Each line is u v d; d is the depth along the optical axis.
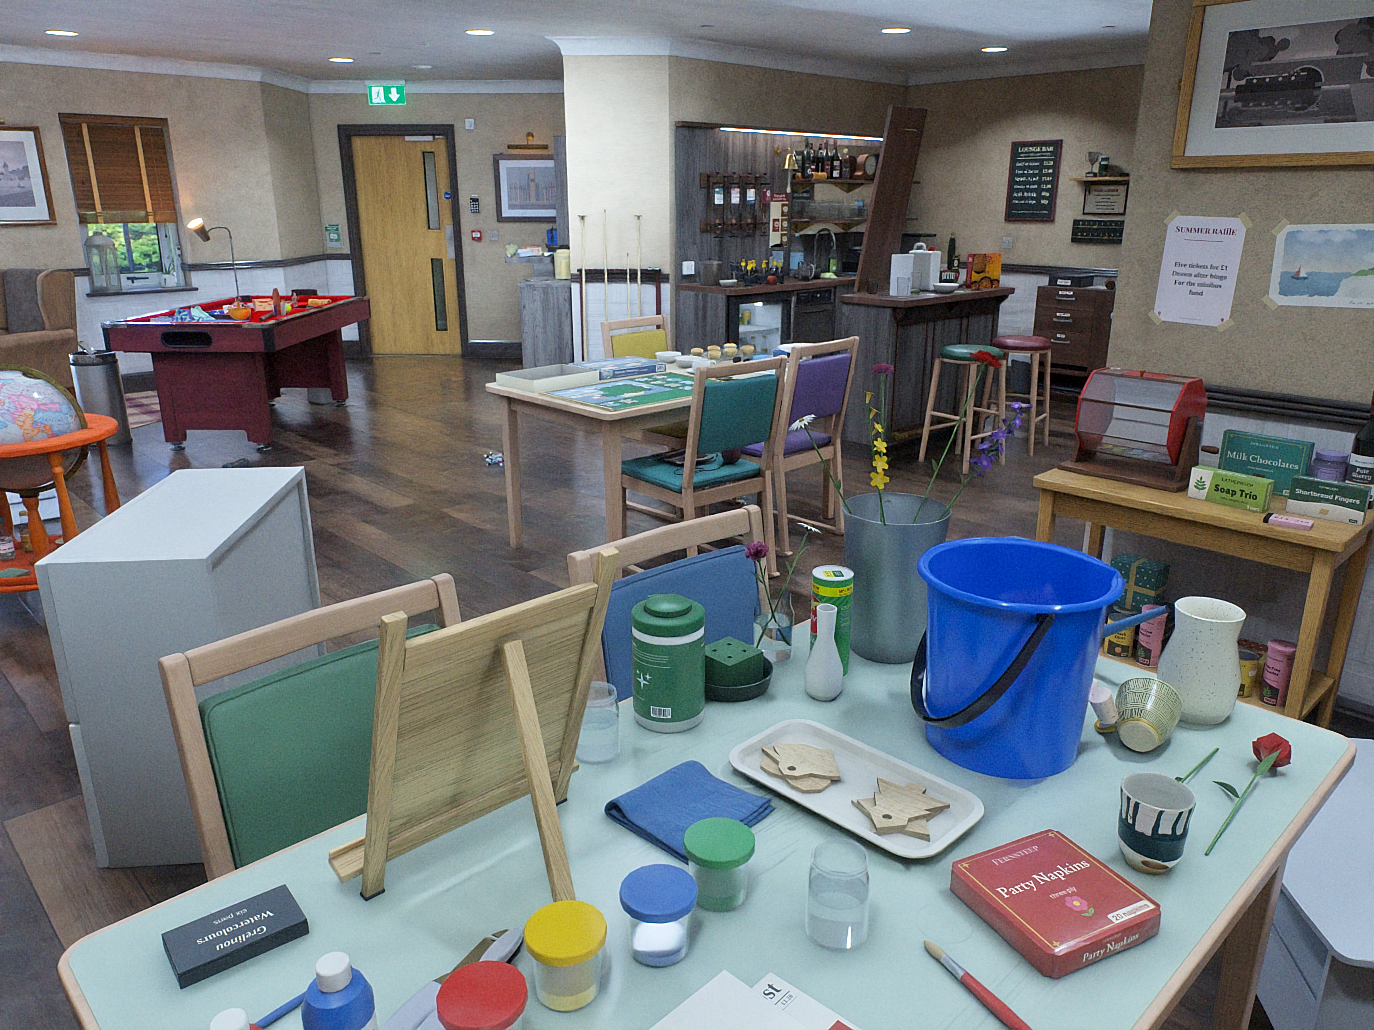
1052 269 7.778
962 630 1.321
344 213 9.337
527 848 1.211
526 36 6.465
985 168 8.027
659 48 6.552
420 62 7.718
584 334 7.050
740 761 1.368
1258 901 1.514
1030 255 7.907
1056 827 1.251
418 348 9.816
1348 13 2.442
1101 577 1.401
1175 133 2.772
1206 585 2.993
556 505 5.047
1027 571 1.491
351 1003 0.809
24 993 1.954
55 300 6.799
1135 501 2.620
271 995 0.987
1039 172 7.703
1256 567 2.879
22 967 2.020
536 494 5.233
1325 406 2.652
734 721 1.504
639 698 1.472
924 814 1.252
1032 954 1.019
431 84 8.943
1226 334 2.806
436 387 8.171
